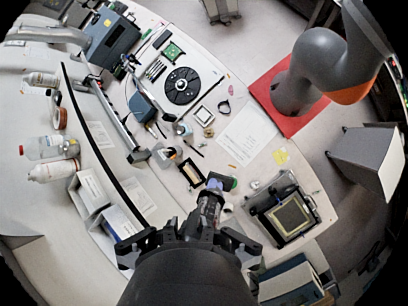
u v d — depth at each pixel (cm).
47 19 62.3
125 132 79.1
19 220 18.2
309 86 37.6
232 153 74.5
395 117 63.1
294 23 117.2
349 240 114.7
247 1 130.1
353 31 9.1
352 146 88.8
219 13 118.5
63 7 140.5
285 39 126.1
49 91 44.0
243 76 148.7
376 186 54.1
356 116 107.7
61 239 28.3
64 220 33.3
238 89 70.0
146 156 87.2
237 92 70.3
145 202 69.4
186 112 80.0
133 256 9.8
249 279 79.6
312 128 131.0
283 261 74.0
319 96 39.8
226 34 147.2
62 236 29.2
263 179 70.8
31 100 41.4
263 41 135.2
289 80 41.8
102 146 70.2
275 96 57.9
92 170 38.5
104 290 26.6
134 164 82.4
